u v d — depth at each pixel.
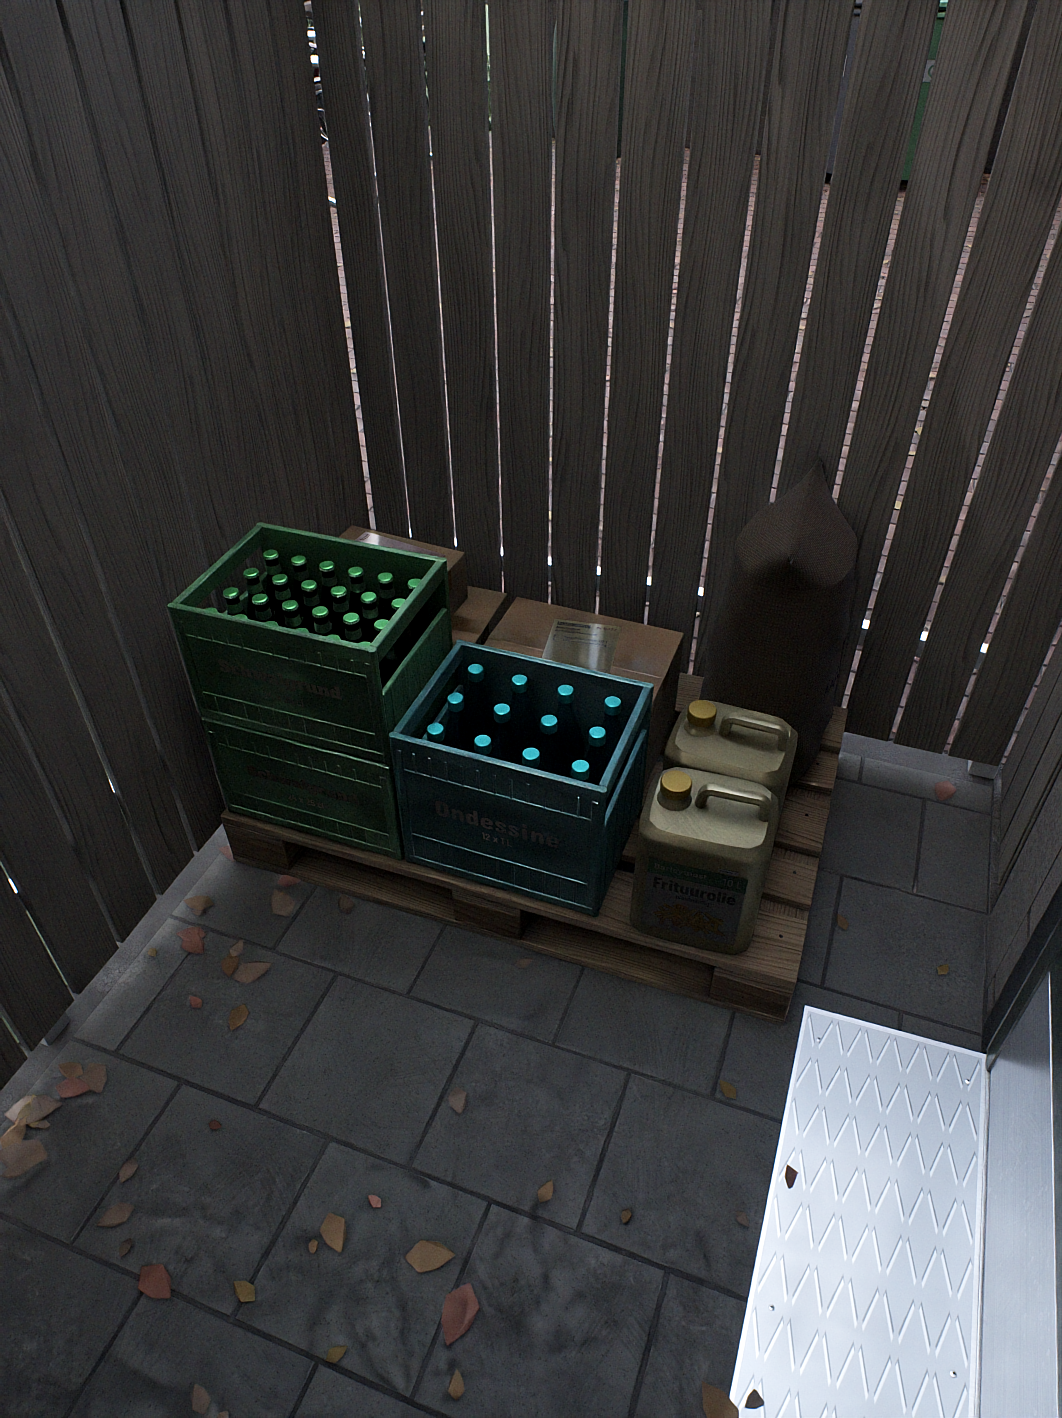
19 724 1.563
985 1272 1.500
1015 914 1.839
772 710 1.924
